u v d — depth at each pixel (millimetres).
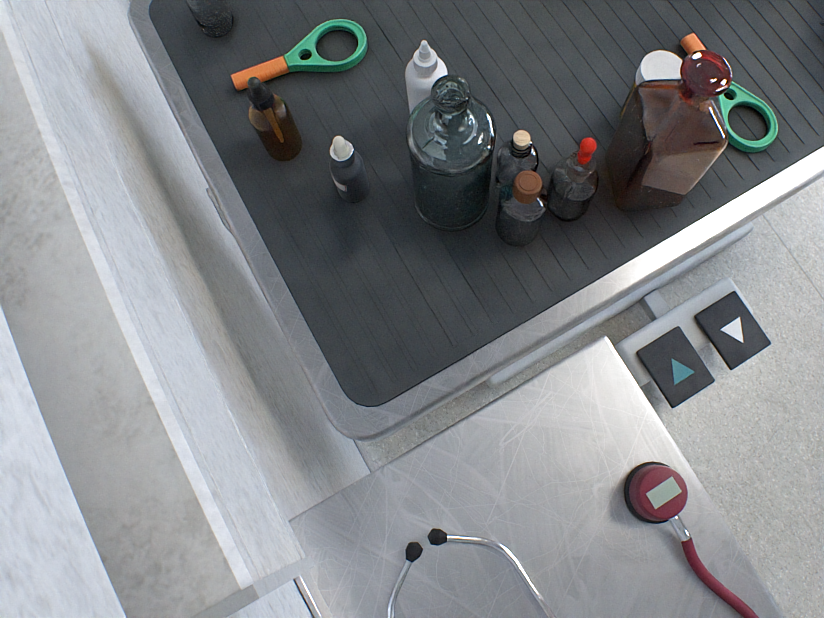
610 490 498
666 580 481
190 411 279
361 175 614
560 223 653
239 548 246
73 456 248
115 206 333
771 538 1359
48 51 355
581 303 636
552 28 717
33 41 333
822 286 1515
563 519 492
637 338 1336
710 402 1438
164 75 700
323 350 616
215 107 685
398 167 667
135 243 334
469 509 493
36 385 255
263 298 1141
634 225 654
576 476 501
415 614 472
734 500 1381
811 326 1488
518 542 487
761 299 1504
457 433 509
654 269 647
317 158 670
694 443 1413
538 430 510
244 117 682
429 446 506
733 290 1367
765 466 1401
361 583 478
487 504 494
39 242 272
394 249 644
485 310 628
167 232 664
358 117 683
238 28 713
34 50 327
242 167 666
